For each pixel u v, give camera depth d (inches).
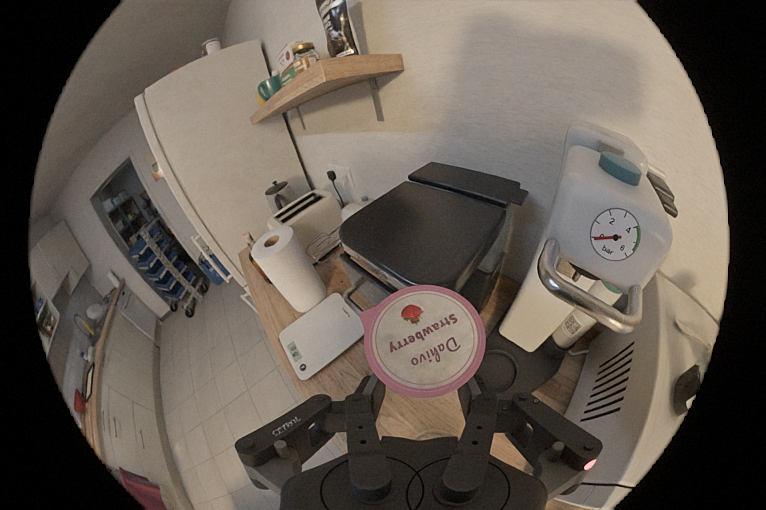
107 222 40.25
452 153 15.92
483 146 13.43
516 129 10.71
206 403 40.53
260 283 27.91
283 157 37.05
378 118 19.17
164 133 19.06
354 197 33.67
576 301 2.87
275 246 17.80
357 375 16.21
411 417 12.64
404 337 4.16
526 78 7.99
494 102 10.67
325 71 9.94
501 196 10.03
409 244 9.19
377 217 11.36
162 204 61.01
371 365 3.79
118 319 36.30
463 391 3.92
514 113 10.12
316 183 42.95
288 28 17.98
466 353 3.63
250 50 22.46
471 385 3.68
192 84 18.76
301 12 14.67
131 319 45.19
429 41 10.51
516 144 11.35
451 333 4.03
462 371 3.37
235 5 19.91
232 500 15.93
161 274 58.22
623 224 2.28
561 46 4.91
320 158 34.66
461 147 14.93
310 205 26.09
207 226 31.38
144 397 28.15
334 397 14.87
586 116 6.46
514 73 8.33
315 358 17.37
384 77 15.51
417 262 8.29
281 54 16.28
